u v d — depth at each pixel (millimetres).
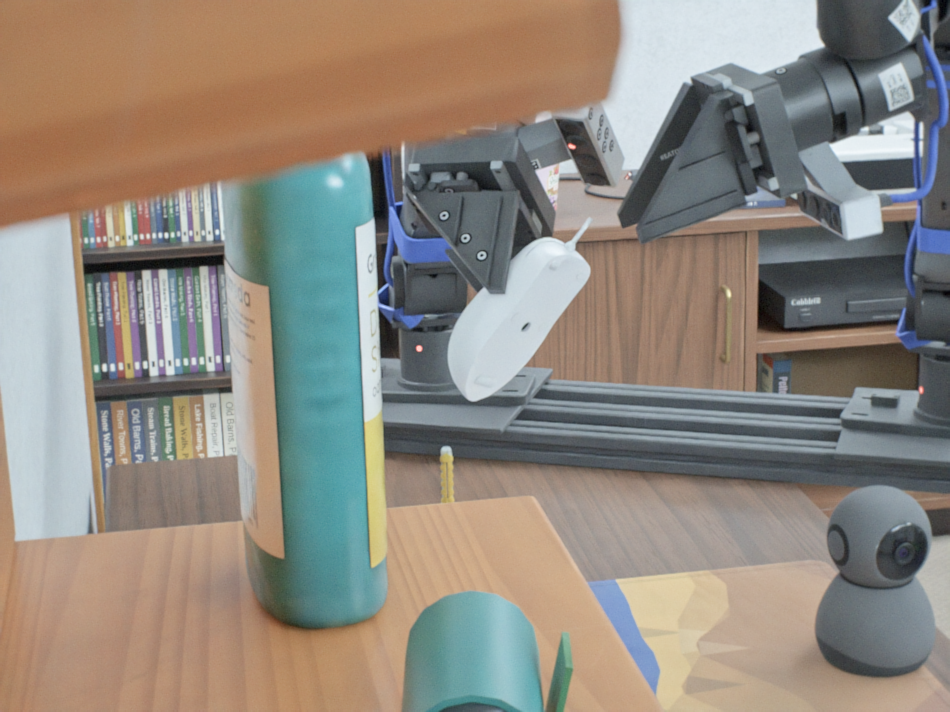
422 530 664
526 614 593
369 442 571
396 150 3139
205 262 3199
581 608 596
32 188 56
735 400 1728
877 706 1195
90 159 55
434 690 466
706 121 1128
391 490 1609
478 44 55
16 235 1026
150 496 1609
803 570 1410
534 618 589
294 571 576
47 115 53
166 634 585
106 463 3259
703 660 1267
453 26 55
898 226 3579
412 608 599
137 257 3111
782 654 1272
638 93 3413
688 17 3390
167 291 3172
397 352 3263
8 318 932
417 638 507
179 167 57
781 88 1150
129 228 3129
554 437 1651
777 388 3241
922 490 1567
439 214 1186
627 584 1394
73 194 57
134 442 3252
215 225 3152
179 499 1600
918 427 1597
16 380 953
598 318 3017
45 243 1290
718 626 1319
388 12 54
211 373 3217
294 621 581
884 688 1219
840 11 1115
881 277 3216
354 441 567
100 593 617
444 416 1685
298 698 540
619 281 3006
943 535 3292
